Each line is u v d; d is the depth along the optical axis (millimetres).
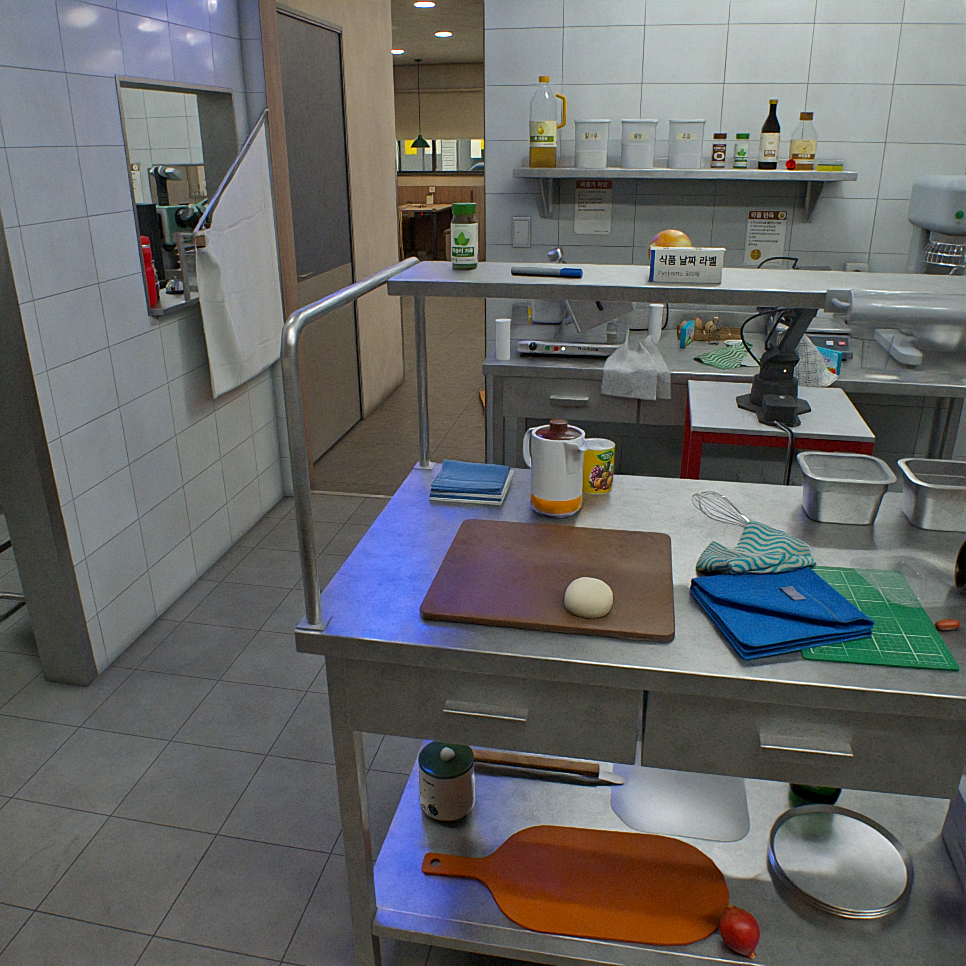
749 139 3047
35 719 2431
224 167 3334
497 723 1247
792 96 2965
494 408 2918
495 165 3256
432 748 1818
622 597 1336
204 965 1685
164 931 1760
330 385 4541
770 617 1264
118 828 2036
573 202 3253
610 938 1516
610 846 1721
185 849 1976
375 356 5256
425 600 1332
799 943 1504
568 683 1227
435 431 4894
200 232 7229
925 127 2917
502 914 1576
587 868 1667
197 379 3135
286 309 3664
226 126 3270
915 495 1583
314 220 4162
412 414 5206
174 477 3021
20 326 2195
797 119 2990
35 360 2265
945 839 1712
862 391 2616
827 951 1486
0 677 2626
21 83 2122
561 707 1245
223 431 3365
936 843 1716
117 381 2643
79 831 2024
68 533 2453
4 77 2062
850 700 1135
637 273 1550
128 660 2721
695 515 1662
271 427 3813
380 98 4994
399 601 1356
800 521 1631
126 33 2538
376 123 4956
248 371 3333
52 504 2372
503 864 1679
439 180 12929
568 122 3146
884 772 1182
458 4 7172
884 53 2856
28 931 1751
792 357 2299
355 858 1492
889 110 2920
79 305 2431
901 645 1216
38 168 2214
